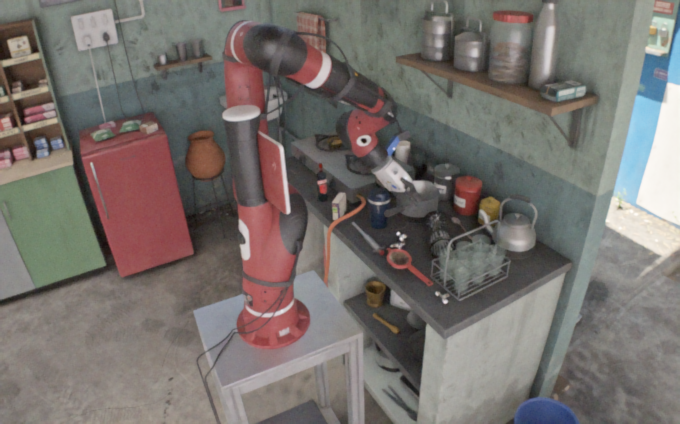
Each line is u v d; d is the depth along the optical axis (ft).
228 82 3.798
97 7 8.361
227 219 11.068
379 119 4.216
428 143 6.565
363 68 7.486
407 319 6.067
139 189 8.504
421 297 4.501
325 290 4.692
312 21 8.027
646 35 3.679
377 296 6.258
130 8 8.678
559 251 4.975
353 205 6.065
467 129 5.769
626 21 3.549
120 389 6.832
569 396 6.317
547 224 5.033
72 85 8.739
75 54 8.524
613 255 9.069
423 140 6.648
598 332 7.324
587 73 4.050
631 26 3.524
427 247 5.198
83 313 8.363
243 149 3.331
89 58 8.692
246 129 3.261
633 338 7.122
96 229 9.540
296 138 10.683
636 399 6.117
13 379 6.951
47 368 7.177
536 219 5.162
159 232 9.073
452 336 4.289
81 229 8.724
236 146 3.326
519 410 5.289
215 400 6.661
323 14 8.102
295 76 3.466
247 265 3.835
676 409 5.876
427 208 5.505
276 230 3.729
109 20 8.436
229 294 8.736
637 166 10.248
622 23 3.587
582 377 6.580
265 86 10.833
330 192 6.392
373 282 6.458
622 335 7.206
